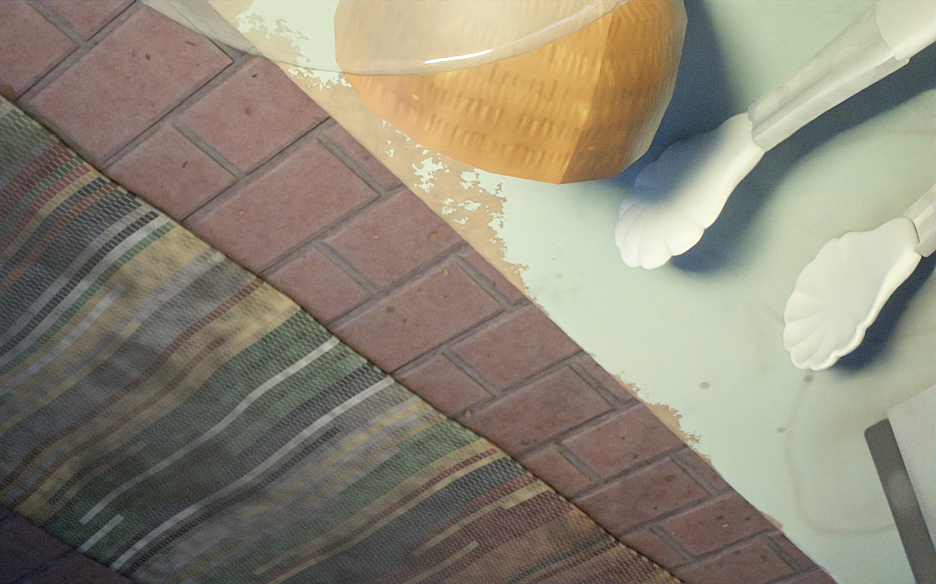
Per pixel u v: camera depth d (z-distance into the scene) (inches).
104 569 75.03
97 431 66.20
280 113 52.20
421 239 56.43
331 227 56.20
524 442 65.28
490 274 57.54
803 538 13.50
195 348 61.56
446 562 72.28
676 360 11.81
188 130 53.18
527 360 61.22
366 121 10.18
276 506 69.66
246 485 68.56
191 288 58.70
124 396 64.23
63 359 62.64
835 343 10.16
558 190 10.54
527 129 7.48
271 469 67.52
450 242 56.46
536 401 63.12
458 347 60.87
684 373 11.92
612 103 7.52
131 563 73.83
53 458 67.87
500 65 7.27
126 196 55.21
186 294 58.99
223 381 63.06
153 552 73.00
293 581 74.38
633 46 7.45
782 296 11.19
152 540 72.27
